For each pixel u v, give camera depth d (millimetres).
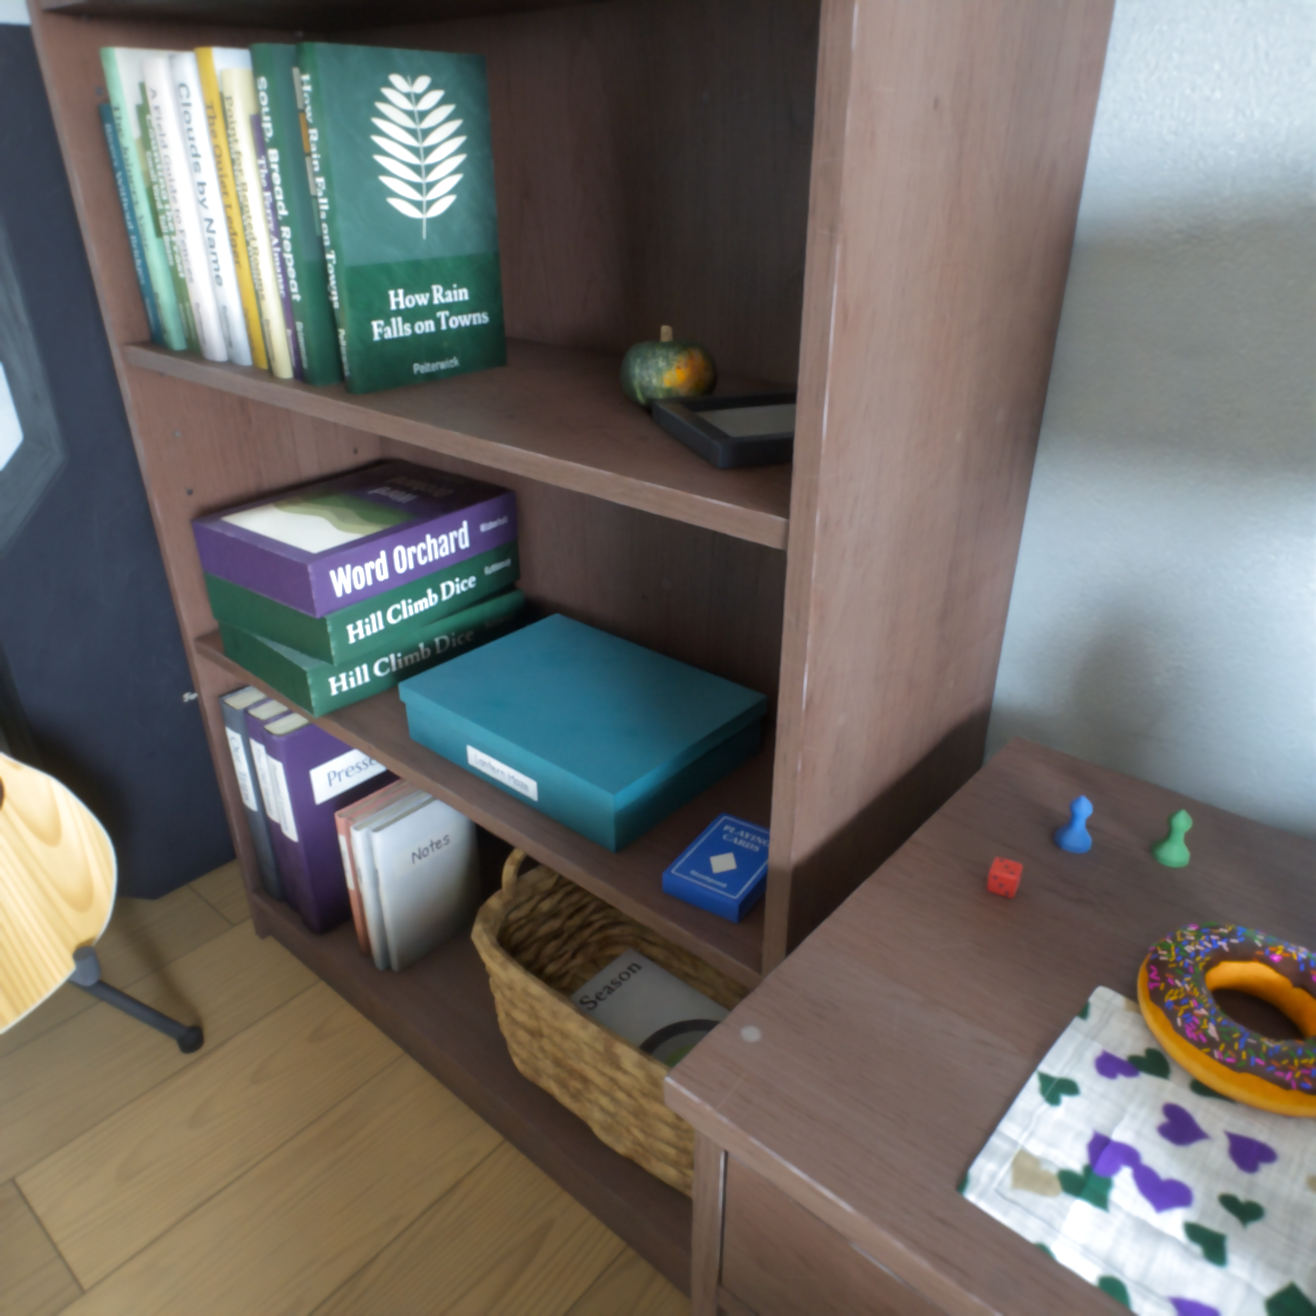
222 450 1112
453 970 1192
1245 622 693
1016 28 519
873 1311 442
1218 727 731
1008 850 614
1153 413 685
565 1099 1001
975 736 819
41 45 881
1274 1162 424
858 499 543
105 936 1368
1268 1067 435
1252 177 602
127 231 957
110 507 1215
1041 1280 382
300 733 1129
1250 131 595
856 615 584
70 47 894
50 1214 1013
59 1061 1182
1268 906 569
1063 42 565
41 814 1074
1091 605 761
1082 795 666
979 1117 446
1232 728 724
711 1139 480
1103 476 721
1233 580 689
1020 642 810
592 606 1104
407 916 1171
